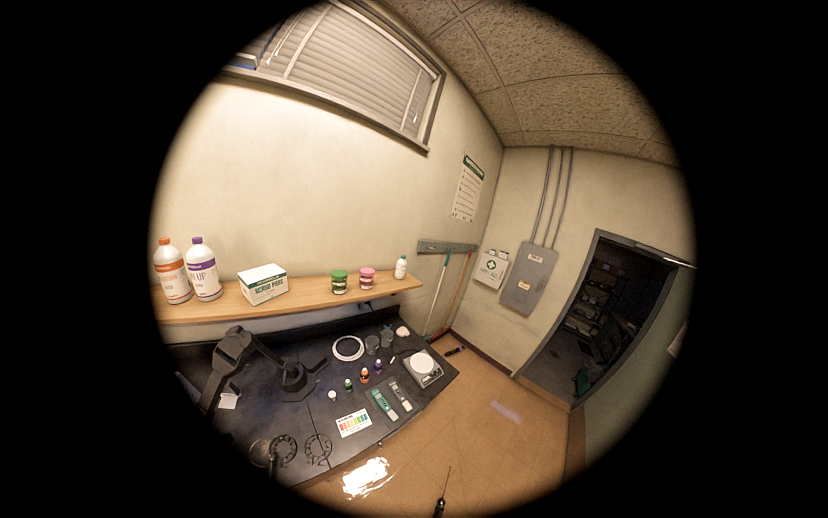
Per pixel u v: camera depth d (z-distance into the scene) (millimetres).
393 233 855
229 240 306
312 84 311
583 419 532
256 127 247
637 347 467
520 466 409
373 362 652
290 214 457
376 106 533
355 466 402
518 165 1383
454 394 1165
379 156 624
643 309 1224
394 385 537
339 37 236
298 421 260
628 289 1652
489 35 300
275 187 382
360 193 637
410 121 690
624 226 672
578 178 942
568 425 634
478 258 1838
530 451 511
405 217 874
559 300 1132
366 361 645
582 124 604
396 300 1075
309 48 210
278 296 391
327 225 583
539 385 1229
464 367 1541
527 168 1313
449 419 894
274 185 377
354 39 275
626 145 465
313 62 257
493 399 1106
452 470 459
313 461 158
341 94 413
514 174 1433
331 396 374
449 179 1016
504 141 1352
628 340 1114
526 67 420
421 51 436
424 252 1107
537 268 1234
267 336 465
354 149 533
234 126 191
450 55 498
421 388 563
